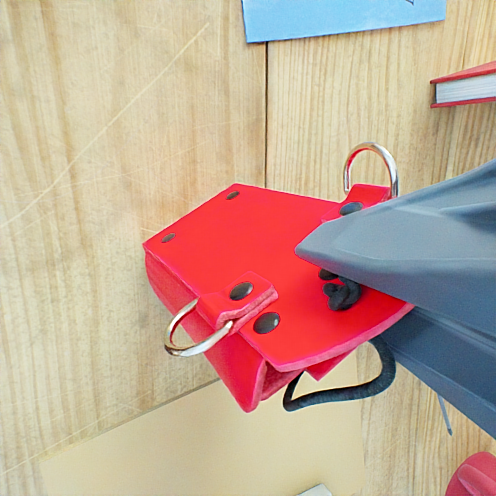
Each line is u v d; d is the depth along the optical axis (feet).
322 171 0.863
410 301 0.274
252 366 0.349
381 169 0.938
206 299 0.390
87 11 0.610
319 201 0.522
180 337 0.793
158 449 0.812
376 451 1.151
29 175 0.619
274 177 0.812
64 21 0.600
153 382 0.788
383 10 0.836
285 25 0.746
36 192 0.628
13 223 0.623
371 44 0.849
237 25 0.713
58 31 0.599
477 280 0.215
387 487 1.207
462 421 1.313
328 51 0.806
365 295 0.335
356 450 1.093
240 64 0.730
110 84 0.642
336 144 0.864
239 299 0.381
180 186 0.727
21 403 0.687
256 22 0.720
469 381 0.299
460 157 1.047
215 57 0.707
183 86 0.692
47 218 0.642
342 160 0.881
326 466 1.052
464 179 0.319
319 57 0.800
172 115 0.694
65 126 0.626
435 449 1.278
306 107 0.811
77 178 0.648
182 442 0.835
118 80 0.646
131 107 0.662
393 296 0.289
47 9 0.589
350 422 1.060
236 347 0.377
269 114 0.782
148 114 0.676
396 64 0.890
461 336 0.325
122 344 0.742
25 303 0.655
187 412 0.825
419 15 0.880
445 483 1.339
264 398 0.498
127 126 0.665
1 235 0.620
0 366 0.660
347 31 0.808
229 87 0.729
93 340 0.716
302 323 0.339
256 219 0.563
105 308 0.713
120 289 0.718
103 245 0.688
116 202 0.682
